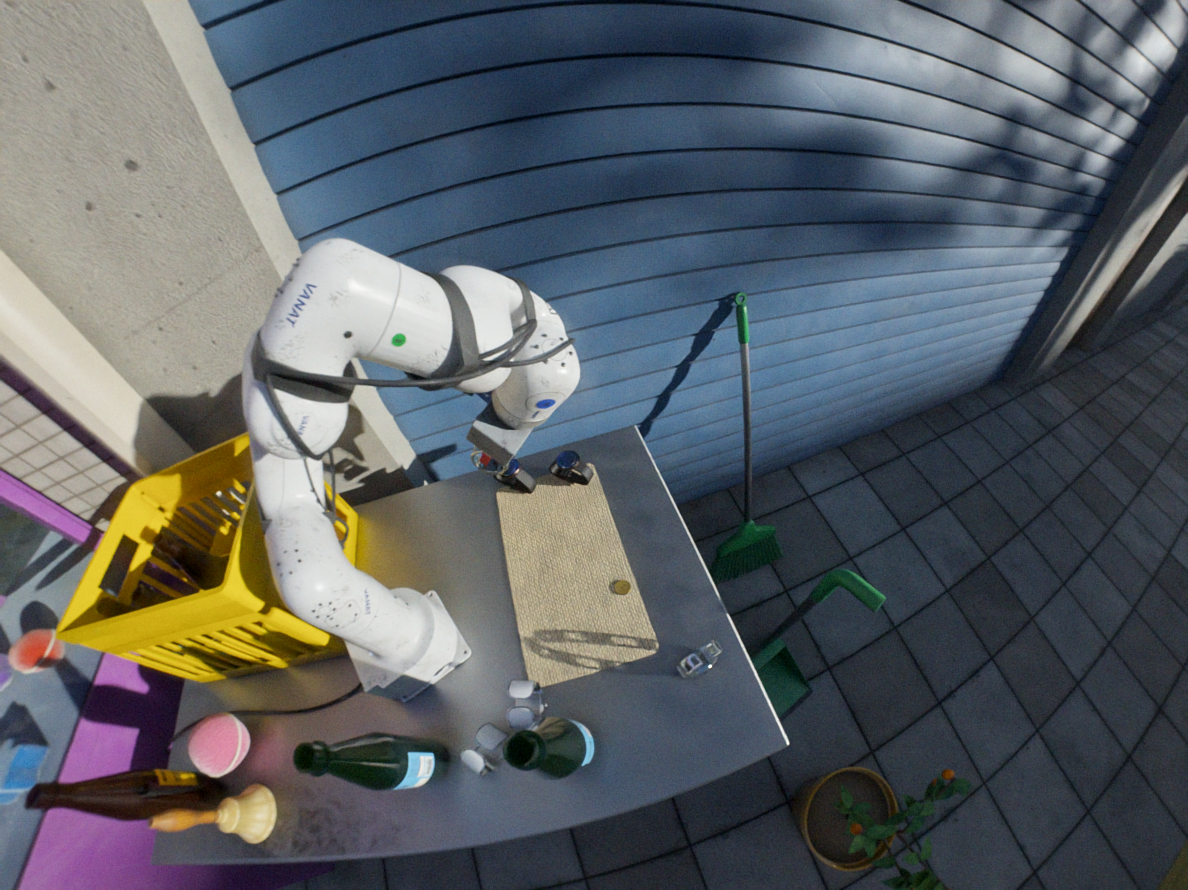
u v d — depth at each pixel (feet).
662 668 1.546
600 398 3.186
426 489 2.293
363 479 2.536
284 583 0.925
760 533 3.940
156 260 1.100
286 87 1.091
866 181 2.346
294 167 1.354
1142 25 1.422
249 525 1.190
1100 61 1.704
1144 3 1.285
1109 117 2.139
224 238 1.206
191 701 1.333
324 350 0.708
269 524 1.063
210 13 0.759
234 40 0.864
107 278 1.019
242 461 1.597
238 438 1.506
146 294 1.162
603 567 1.884
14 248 0.729
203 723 1.081
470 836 1.089
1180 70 1.759
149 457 1.395
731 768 1.235
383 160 1.522
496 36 1.269
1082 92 1.909
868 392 4.495
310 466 1.177
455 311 0.899
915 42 1.573
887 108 1.920
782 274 2.806
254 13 0.834
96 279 0.993
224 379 1.641
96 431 1.134
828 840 1.971
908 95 1.861
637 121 1.765
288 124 1.210
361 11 0.997
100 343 1.162
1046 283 4.157
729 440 4.202
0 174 0.576
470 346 0.942
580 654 1.604
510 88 1.473
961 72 1.743
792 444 4.742
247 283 1.390
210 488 1.602
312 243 1.656
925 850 1.318
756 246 2.562
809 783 2.519
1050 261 3.793
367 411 2.247
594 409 3.262
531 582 1.851
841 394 4.297
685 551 1.916
